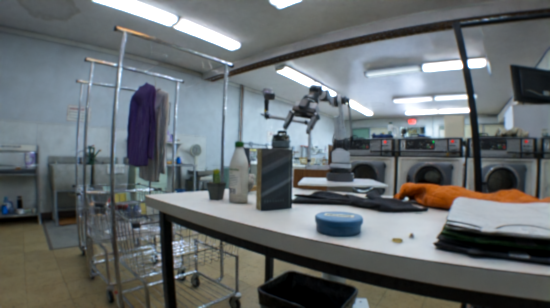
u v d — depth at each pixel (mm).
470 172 2052
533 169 1664
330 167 1452
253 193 1105
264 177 717
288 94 7492
